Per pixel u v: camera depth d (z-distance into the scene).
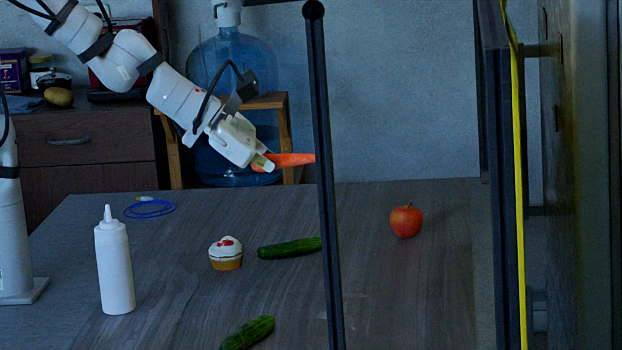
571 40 2.071
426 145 4.240
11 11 4.232
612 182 2.124
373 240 2.787
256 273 2.643
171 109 2.344
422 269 2.595
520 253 1.841
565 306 2.402
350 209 3.011
